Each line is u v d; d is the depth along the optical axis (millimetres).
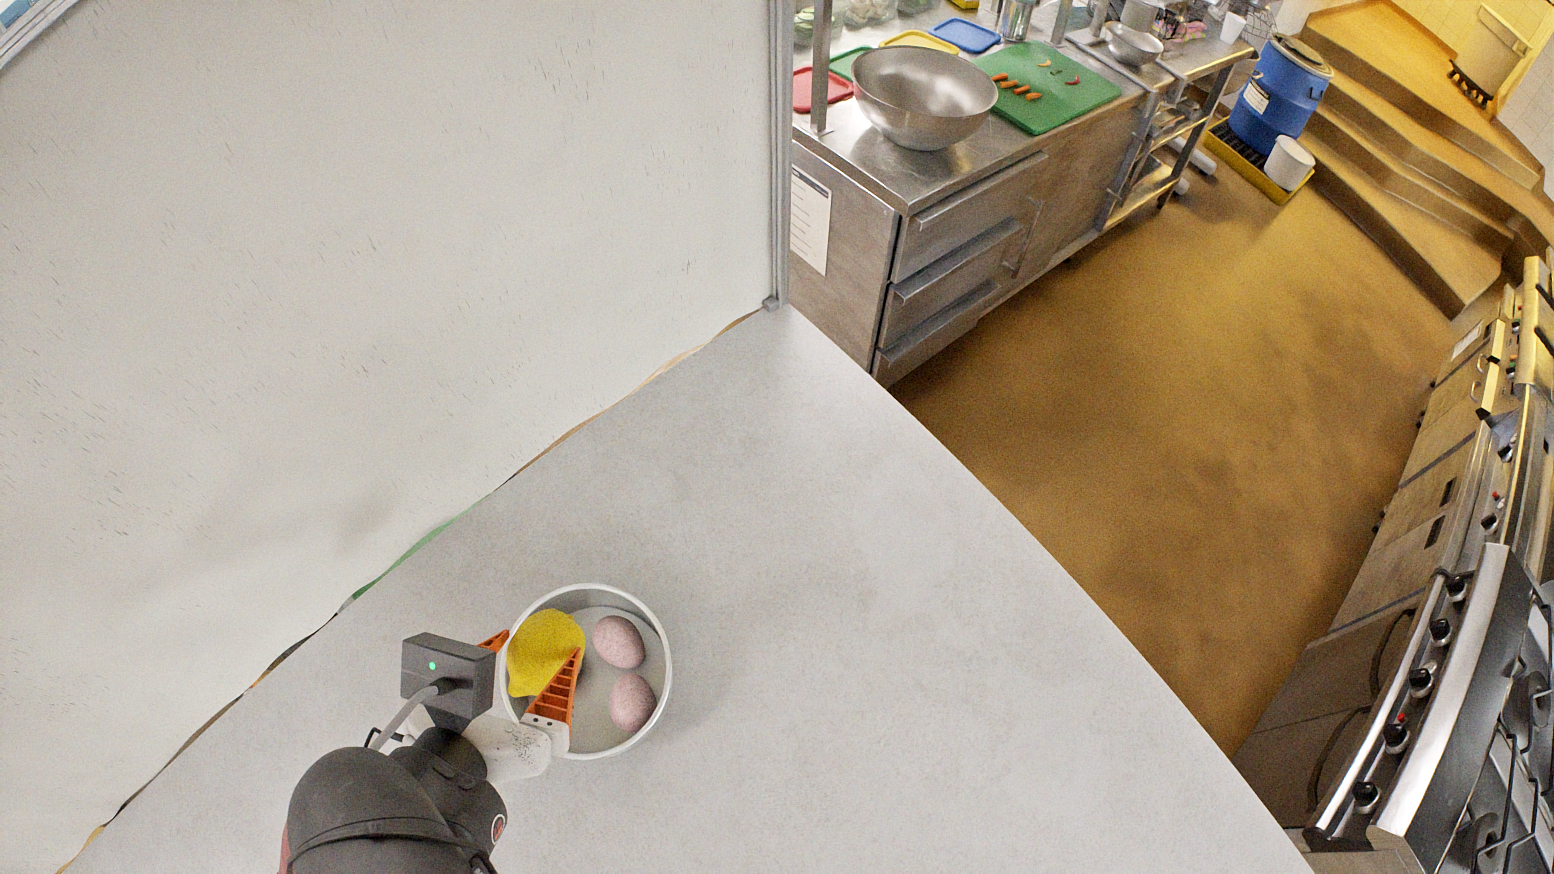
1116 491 1895
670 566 909
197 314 452
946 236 1364
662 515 938
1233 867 708
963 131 1110
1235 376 2060
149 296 400
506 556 922
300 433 640
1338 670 1280
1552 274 1198
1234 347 2113
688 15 557
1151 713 803
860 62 1161
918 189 1166
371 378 658
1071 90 1315
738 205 853
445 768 425
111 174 305
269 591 755
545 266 719
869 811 778
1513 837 660
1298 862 696
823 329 1740
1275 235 2385
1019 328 2138
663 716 824
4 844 558
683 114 664
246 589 720
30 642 480
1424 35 2923
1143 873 721
